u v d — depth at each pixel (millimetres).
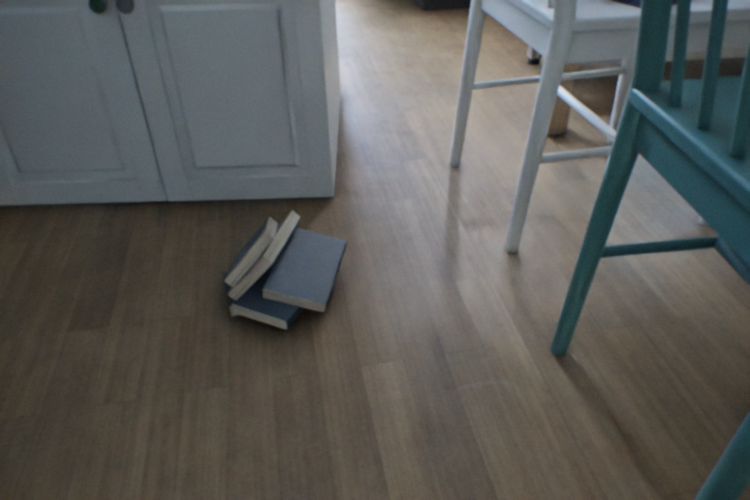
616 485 825
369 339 1052
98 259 1245
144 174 1373
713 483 621
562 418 914
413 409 931
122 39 1197
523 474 840
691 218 1339
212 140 1329
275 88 1265
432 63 2132
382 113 1801
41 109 1276
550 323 1079
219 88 1261
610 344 1036
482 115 1782
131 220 1359
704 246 919
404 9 2676
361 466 853
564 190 1439
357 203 1405
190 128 1311
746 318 1083
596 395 949
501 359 1011
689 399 940
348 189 1455
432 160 1566
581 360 1007
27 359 1025
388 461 859
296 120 1314
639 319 1084
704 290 1145
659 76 737
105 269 1219
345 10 2675
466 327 1073
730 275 1179
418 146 1629
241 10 1172
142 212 1385
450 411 927
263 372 995
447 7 2660
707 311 1099
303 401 946
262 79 1253
